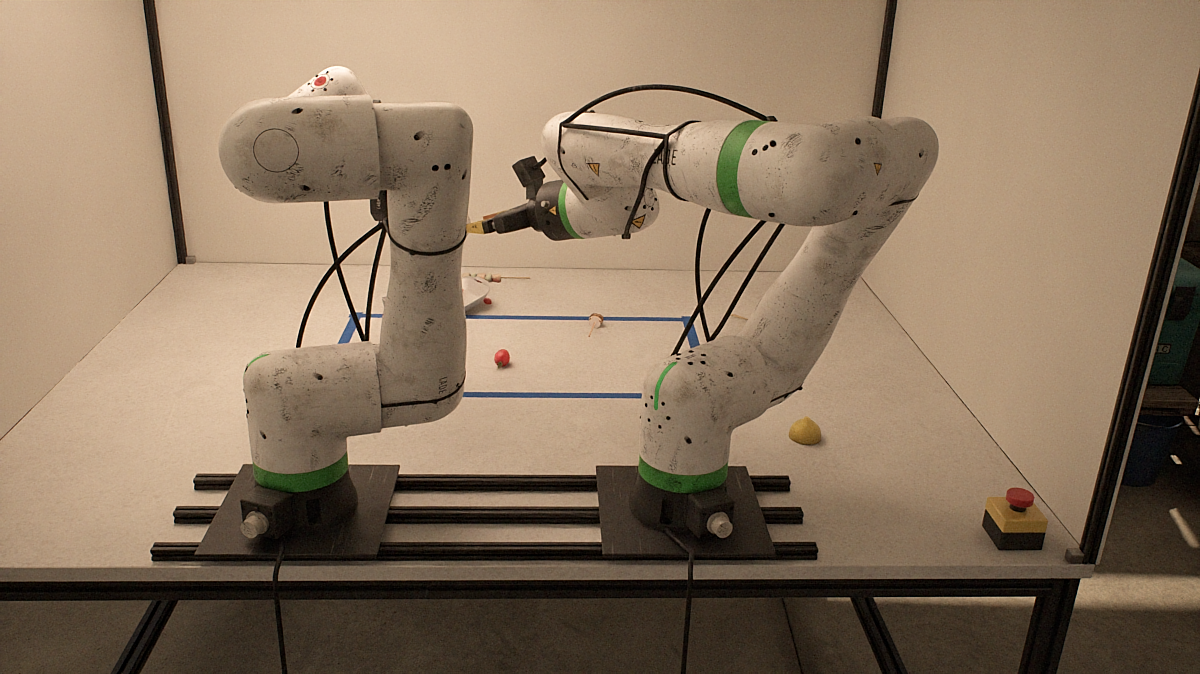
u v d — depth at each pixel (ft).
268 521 4.745
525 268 8.772
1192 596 9.717
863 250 4.692
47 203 6.304
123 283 7.453
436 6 7.934
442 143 4.047
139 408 6.194
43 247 6.261
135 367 6.712
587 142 4.856
